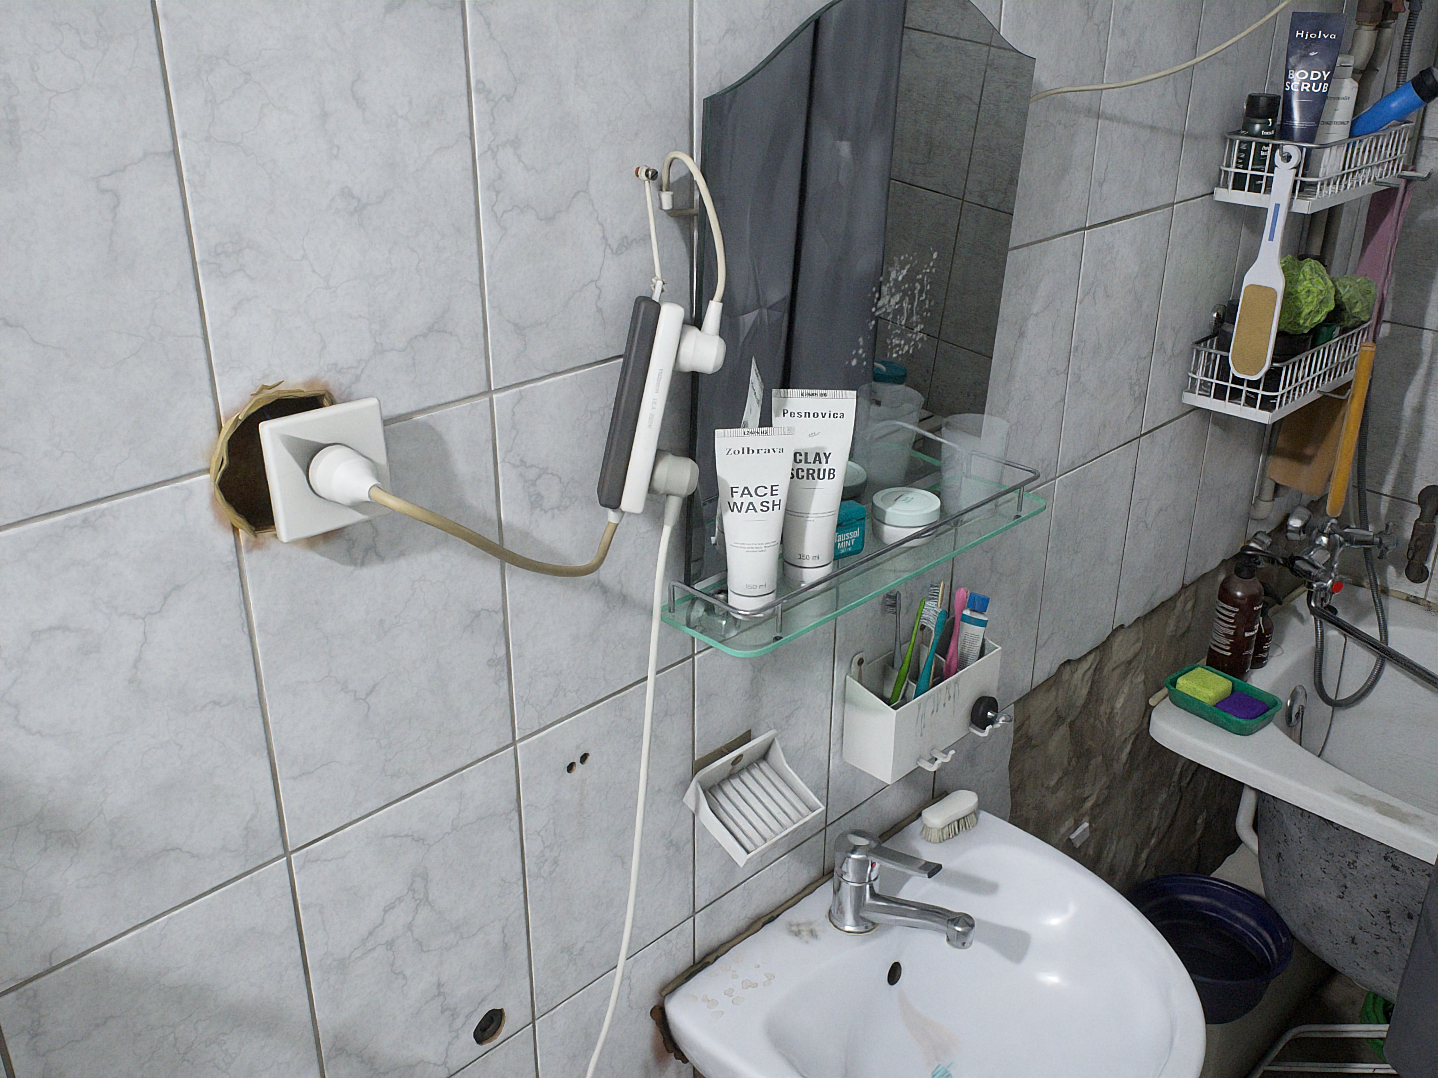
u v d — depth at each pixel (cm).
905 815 163.8
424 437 96.1
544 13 92.7
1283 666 220.5
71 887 86.9
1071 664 187.0
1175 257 170.8
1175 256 170.7
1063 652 181.8
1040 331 152.5
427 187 90.2
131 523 82.4
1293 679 222.9
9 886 83.8
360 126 85.4
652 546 116.8
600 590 113.8
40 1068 89.2
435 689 103.9
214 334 82.6
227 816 93.8
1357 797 187.5
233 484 90.9
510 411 101.0
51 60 71.6
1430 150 218.5
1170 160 162.3
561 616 111.4
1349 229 209.9
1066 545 173.0
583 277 102.2
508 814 113.9
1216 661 213.1
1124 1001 148.3
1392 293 229.0
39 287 74.5
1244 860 249.3
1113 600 188.4
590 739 118.5
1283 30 173.4
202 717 90.0
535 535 106.6
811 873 152.2
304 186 83.9
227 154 79.9
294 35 80.6
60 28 71.4
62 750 83.6
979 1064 146.9
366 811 102.6
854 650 144.8
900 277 125.7
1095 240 155.3
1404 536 239.7
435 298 93.3
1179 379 182.3
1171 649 211.5
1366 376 182.0
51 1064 89.7
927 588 151.7
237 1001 99.2
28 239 73.4
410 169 88.9
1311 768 193.8
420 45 86.7
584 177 99.4
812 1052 134.7
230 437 89.7
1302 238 197.9
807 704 141.4
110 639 83.7
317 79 82.5
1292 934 216.4
